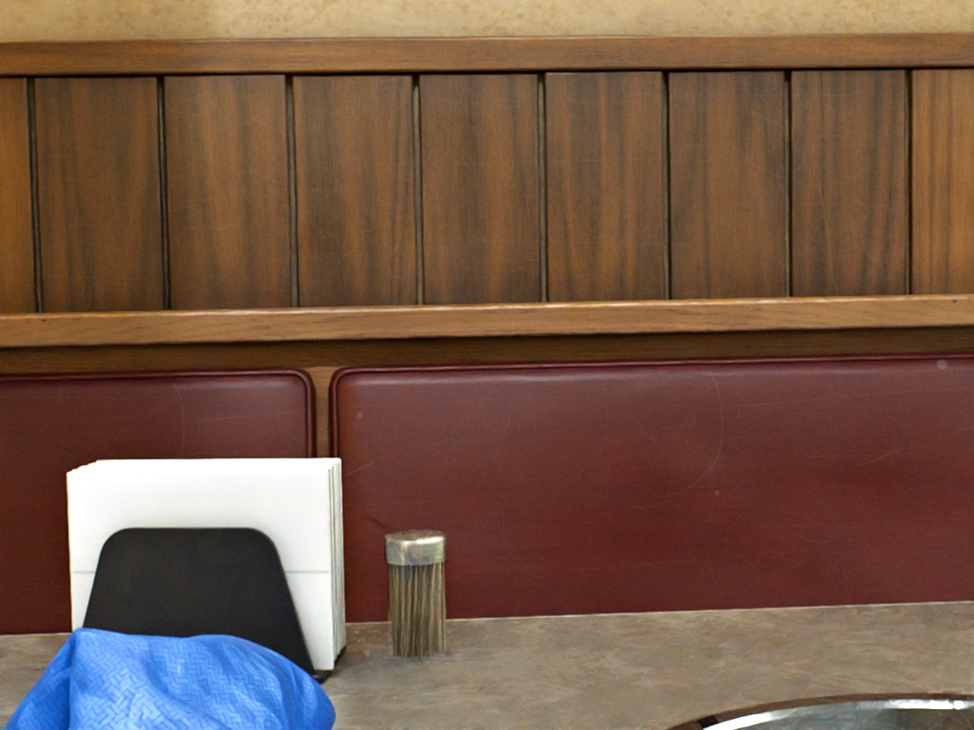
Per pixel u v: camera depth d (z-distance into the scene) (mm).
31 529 1428
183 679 629
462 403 1464
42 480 1431
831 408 1487
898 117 1542
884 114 1541
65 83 1480
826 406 1488
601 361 1485
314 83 1498
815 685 884
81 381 1446
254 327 1429
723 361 1490
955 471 1493
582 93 1516
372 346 1473
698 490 1473
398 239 1514
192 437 1441
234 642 674
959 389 1498
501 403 1466
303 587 914
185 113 1488
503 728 813
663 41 1513
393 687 897
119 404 1441
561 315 1449
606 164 1522
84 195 1488
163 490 917
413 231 1514
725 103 1529
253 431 1448
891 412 1489
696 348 1496
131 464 963
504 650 978
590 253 1526
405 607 969
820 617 1052
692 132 1528
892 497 1491
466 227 1518
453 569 1451
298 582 914
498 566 1454
